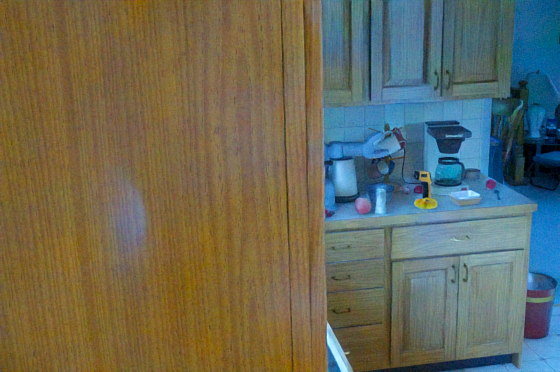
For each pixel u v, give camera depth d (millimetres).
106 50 562
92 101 571
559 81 7756
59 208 590
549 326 3944
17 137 569
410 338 3441
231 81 586
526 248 3438
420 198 3357
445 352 3495
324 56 3286
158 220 607
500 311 3488
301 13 581
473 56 3411
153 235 610
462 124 3834
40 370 626
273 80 592
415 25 3320
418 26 3324
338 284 3293
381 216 3223
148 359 641
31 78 558
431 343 3469
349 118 3715
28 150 573
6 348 615
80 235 599
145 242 611
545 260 5043
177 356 645
